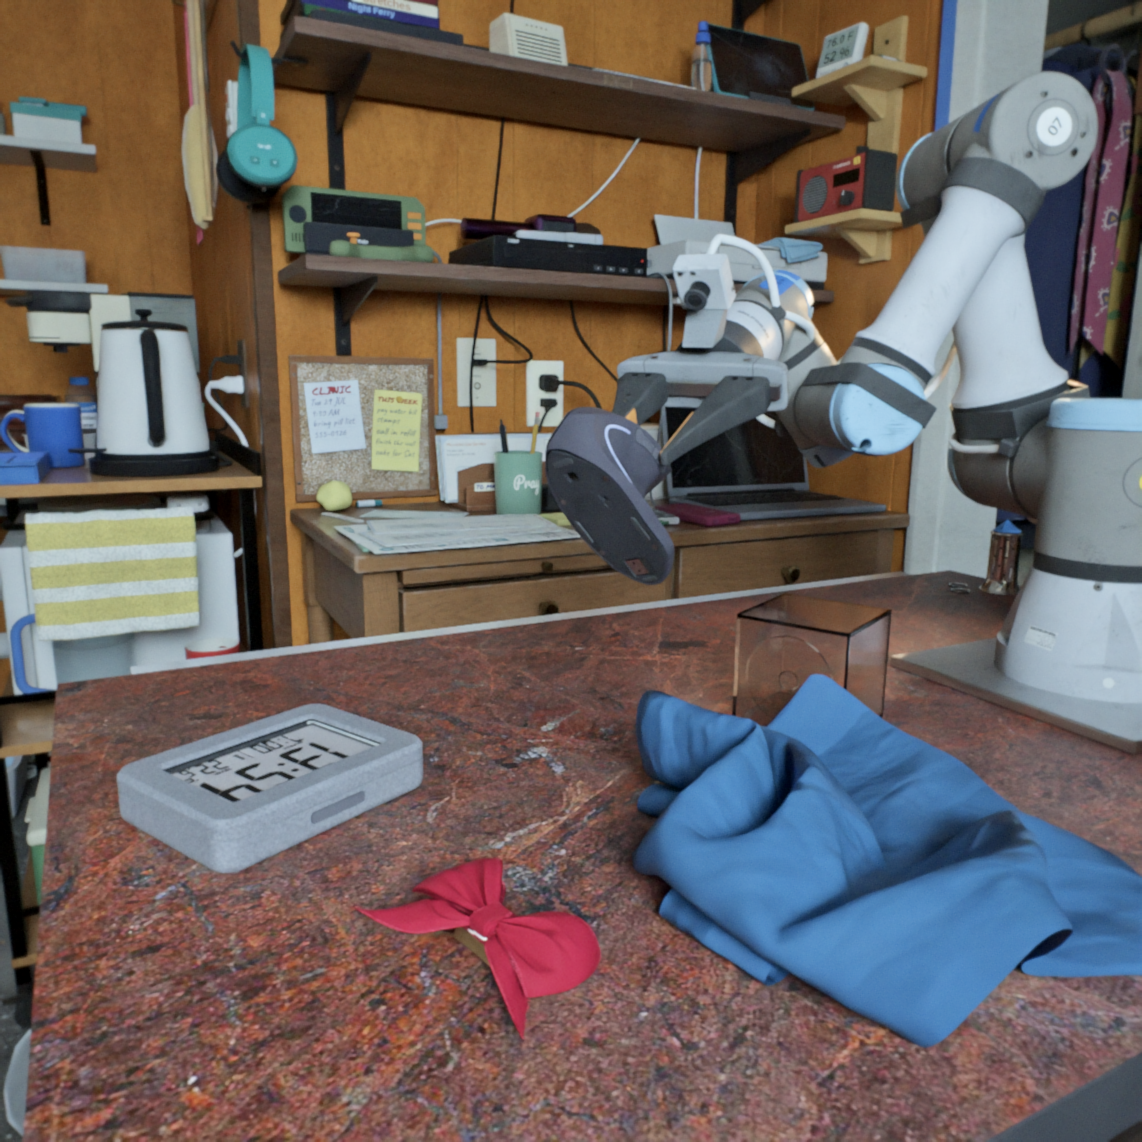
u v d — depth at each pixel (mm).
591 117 1465
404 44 1175
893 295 650
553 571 1203
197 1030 316
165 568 1242
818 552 1387
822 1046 312
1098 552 633
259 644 1379
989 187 611
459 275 1262
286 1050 307
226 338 1791
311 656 744
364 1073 298
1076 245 1760
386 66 1235
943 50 1327
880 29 1432
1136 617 627
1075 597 643
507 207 1531
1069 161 609
